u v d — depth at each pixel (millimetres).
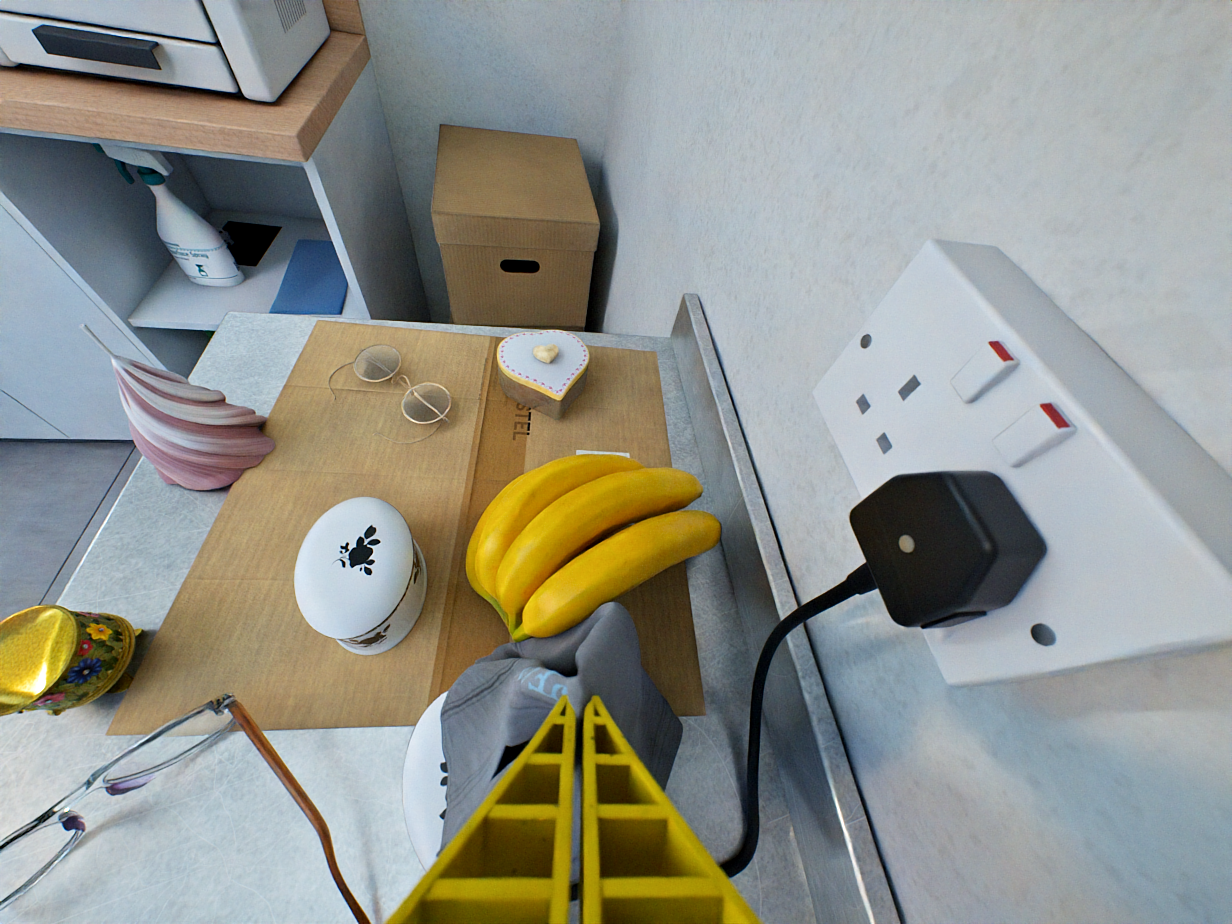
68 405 1067
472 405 416
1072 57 150
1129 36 135
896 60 222
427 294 1433
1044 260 158
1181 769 124
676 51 562
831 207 270
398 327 458
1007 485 139
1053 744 155
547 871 79
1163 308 128
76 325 895
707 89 462
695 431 440
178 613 285
